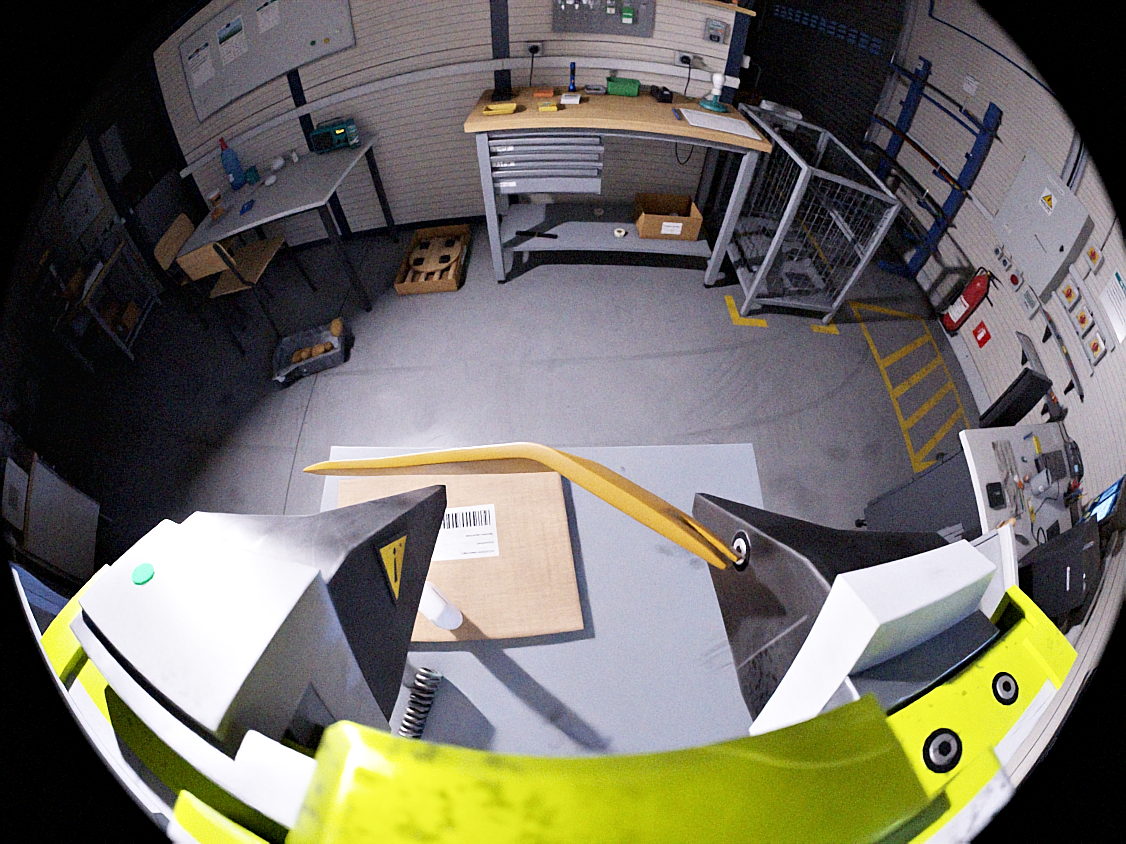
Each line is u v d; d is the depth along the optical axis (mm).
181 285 1478
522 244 1813
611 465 401
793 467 1524
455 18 1045
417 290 1903
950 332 1871
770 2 2565
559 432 1580
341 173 1307
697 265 2070
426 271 1943
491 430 1577
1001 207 1011
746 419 1625
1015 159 737
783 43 2844
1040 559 386
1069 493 596
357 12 867
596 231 1873
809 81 2756
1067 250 528
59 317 1007
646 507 66
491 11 1039
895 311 2047
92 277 1036
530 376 1697
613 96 1316
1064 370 826
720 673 304
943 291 1966
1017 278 1125
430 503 89
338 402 1622
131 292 1885
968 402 1732
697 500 103
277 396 1631
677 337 1817
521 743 272
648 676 306
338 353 1655
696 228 1797
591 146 1310
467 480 386
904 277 2267
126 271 1653
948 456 870
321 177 1313
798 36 2491
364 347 1765
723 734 272
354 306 1895
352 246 2150
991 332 1515
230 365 1723
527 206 1976
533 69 1357
